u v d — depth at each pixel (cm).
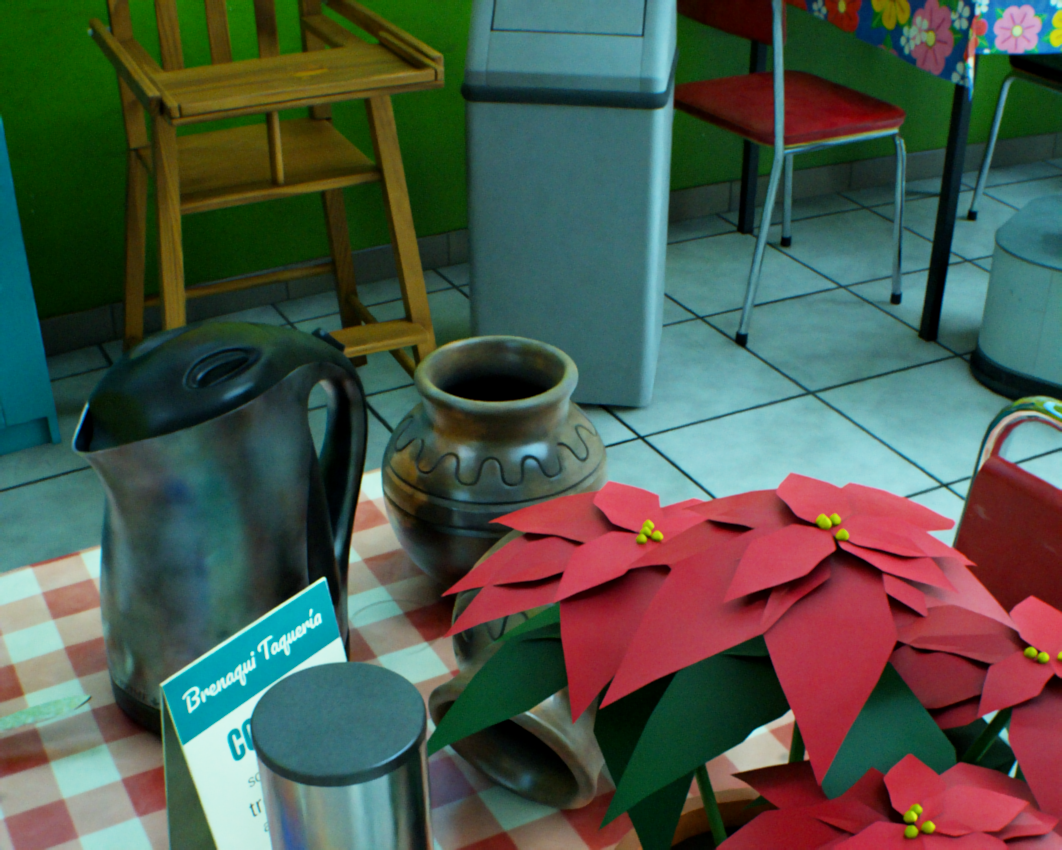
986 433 106.9
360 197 310.2
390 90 191.9
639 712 55.0
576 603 52.3
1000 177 391.3
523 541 56.1
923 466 258.5
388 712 44.1
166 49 227.3
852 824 44.3
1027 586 104.3
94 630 92.6
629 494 57.2
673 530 54.6
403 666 89.9
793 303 315.4
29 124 265.2
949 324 308.6
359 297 316.0
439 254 327.3
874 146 373.0
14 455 260.3
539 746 80.8
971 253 343.1
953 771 46.7
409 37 205.5
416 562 93.3
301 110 291.9
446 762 82.8
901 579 45.4
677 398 277.9
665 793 54.0
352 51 208.0
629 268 254.4
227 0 270.7
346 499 88.0
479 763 80.2
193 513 76.1
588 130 239.6
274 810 44.0
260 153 228.7
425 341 231.0
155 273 296.4
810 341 299.7
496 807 79.9
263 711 44.1
